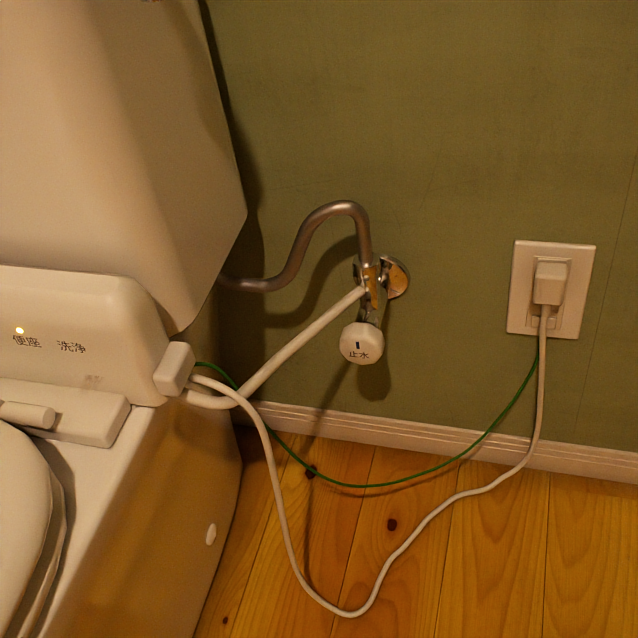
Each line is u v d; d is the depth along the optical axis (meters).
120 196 0.456
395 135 0.598
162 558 0.656
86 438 0.500
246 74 0.593
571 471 0.868
